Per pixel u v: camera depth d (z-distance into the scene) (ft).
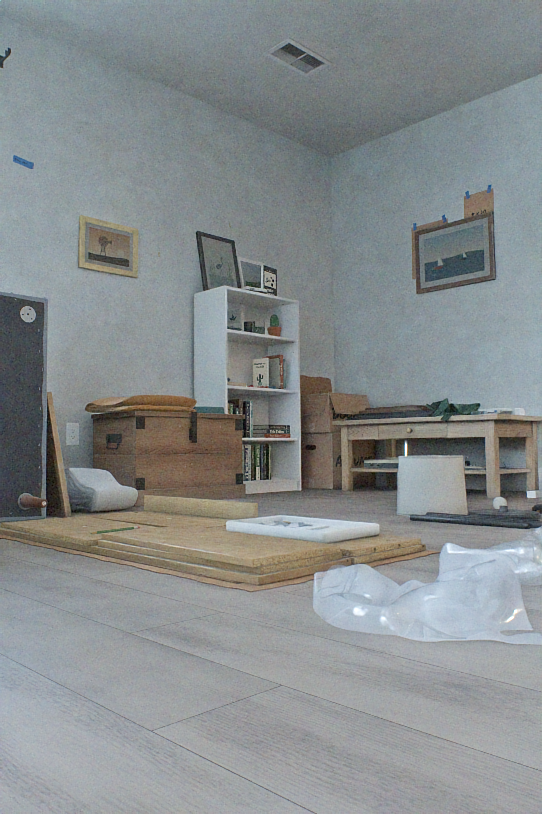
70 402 11.653
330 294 16.606
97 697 2.444
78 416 11.744
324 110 14.511
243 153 14.811
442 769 1.869
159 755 1.976
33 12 11.064
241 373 14.278
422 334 14.800
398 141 15.437
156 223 13.101
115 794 1.749
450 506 8.593
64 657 2.919
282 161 15.663
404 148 15.312
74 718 2.252
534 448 12.569
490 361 13.633
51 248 11.549
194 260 13.707
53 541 6.199
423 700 2.388
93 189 12.173
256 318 14.663
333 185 16.793
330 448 14.280
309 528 6.108
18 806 1.687
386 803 1.693
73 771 1.876
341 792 1.752
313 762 1.924
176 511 7.955
